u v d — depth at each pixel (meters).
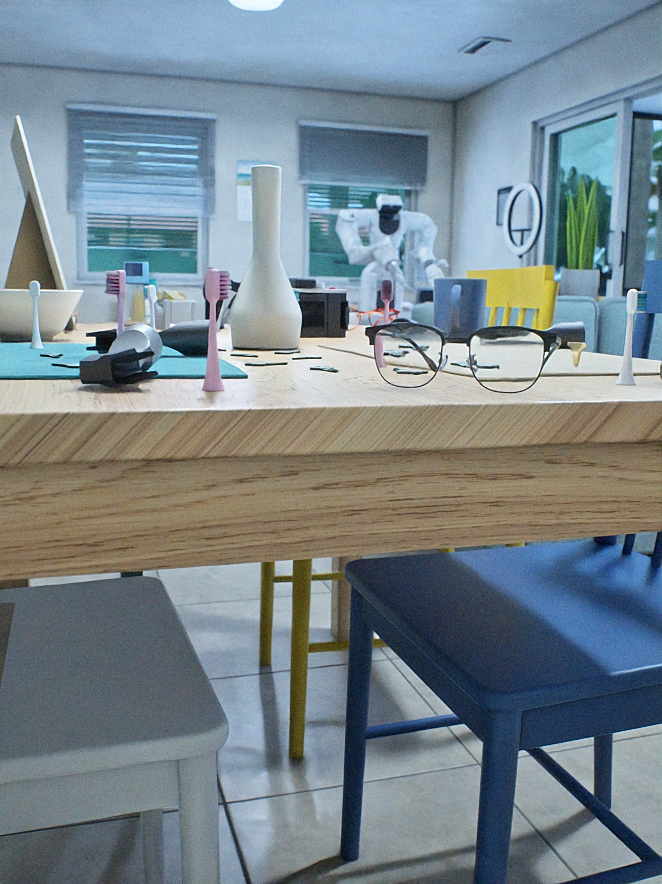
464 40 5.263
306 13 4.812
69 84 6.064
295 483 0.560
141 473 0.529
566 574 1.123
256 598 2.292
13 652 0.846
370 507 0.578
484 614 0.976
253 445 0.506
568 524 0.627
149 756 0.684
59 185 6.157
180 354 0.887
